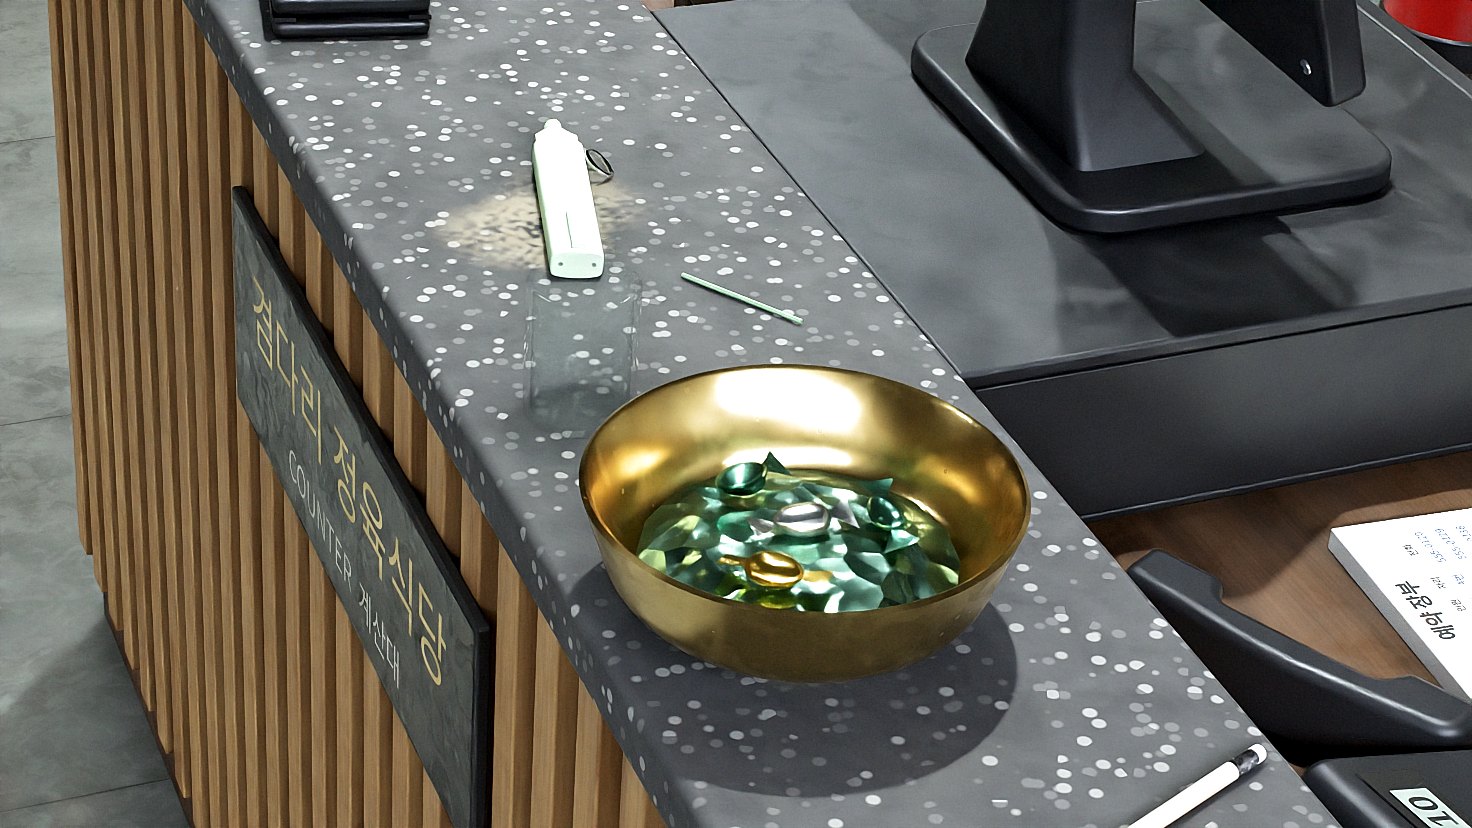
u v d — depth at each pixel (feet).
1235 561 5.176
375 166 4.960
